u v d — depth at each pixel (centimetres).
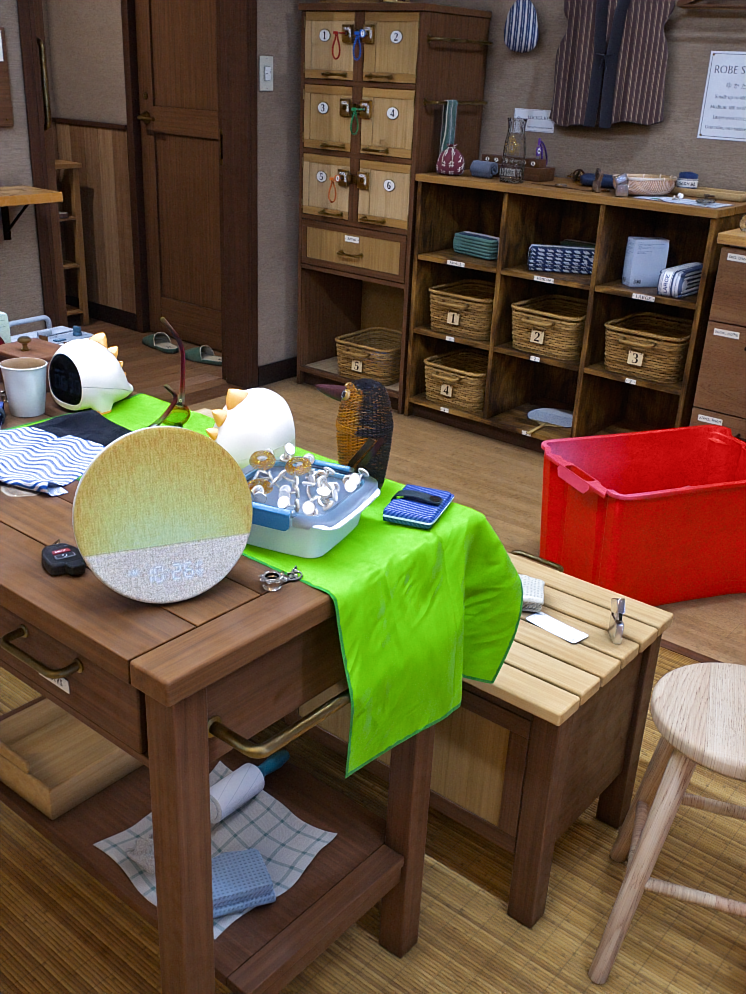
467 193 372.8
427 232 360.5
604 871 168.2
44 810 146.4
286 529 107.9
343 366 400.4
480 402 366.6
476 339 356.8
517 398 374.1
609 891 164.3
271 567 108.4
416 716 116.7
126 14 428.2
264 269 396.0
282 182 390.0
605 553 242.4
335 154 370.7
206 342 461.5
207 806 102.0
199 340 464.3
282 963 124.4
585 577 257.0
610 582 243.5
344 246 380.3
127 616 97.8
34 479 124.4
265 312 403.3
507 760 148.8
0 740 158.5
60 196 293.3
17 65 293.5
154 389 402.5
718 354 291.1
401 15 335.9
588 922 158.0
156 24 425.5
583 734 152.3
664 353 311.7
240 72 361.7
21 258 312.4
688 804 158.9
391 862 141.0
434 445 355.9
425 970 148.3
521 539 287.0
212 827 145.7
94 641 93.7
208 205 436.5
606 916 159.4
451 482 324.5
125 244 473.2
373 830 146.8
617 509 234.7
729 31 309.6
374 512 122.8
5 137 297.0
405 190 355.1
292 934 128.6
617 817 176.8
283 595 102.9
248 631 96.1
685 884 166.3
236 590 103.5
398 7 334.4
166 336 463.6
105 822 146.0
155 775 99.3
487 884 164.6
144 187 458.5
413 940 151.4
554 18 344.3
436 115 350.5
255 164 375.4
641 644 155.1
